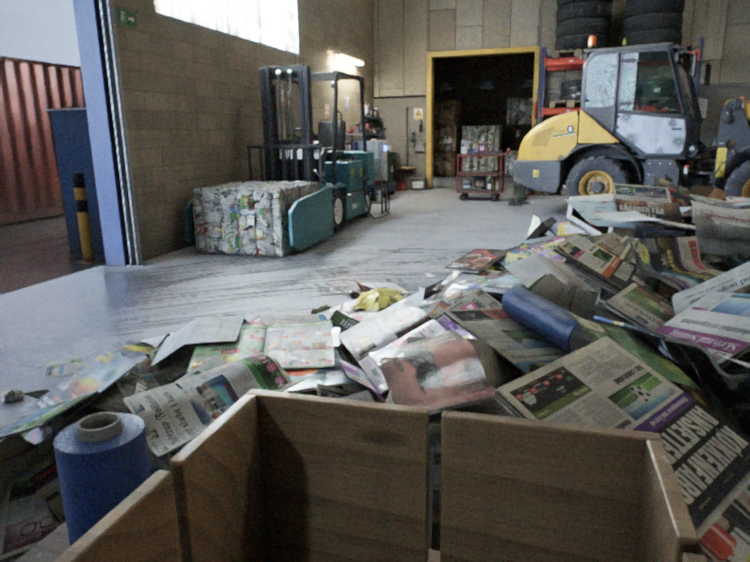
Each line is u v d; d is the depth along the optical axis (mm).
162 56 6618
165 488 415
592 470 474
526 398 755
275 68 7580
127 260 6243
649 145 8480
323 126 9125
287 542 576
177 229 7051
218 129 7785
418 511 527
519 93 18311
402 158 14272
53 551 638
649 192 3036
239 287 5265
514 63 18153
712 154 12350
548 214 9524
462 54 13310
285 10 9618
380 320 2092
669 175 8305
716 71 12005
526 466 488
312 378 1695
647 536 431
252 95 8595
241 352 1819
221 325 1976
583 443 470
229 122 8035
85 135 6641
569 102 11781
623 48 8444
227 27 8045
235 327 1959
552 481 485
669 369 943
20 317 4489
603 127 8812
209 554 477
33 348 3815
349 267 5979
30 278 5754
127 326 4228
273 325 1981
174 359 1902
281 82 9462
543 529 497
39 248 7342
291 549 576
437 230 8155
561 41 11799
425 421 504
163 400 1536
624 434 462
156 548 409
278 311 4523
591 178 8998
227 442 497
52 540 656
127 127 6142
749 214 2929
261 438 555
